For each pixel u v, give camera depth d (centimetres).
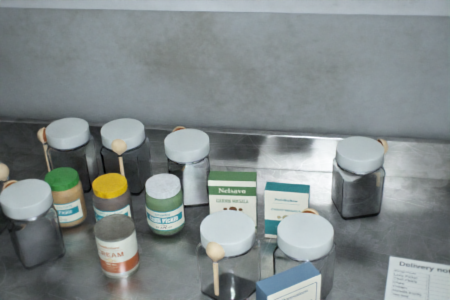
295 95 153.2
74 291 128.8
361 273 129.4
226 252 115.2
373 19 140.0
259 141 158.5
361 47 143.9
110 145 147.7
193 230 143.3
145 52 154.1
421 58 142.8
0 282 132.0
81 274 132.9
